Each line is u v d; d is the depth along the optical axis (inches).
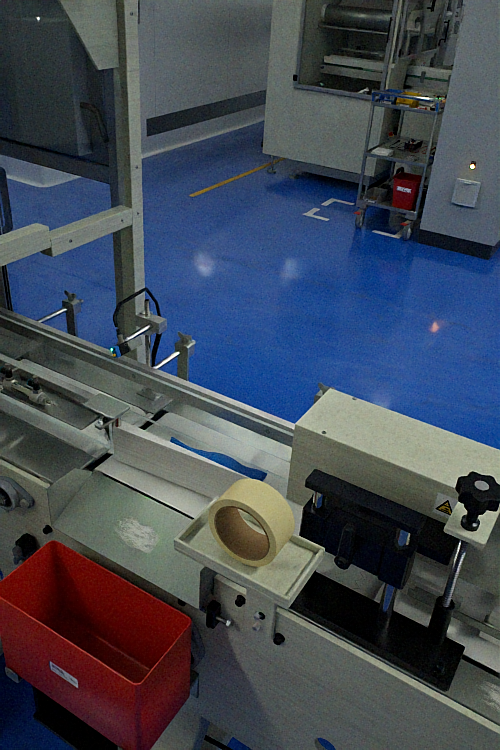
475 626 38.23
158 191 209.52
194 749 51.36
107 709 41.10
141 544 44.48
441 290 159.39
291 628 39.65
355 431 39.35
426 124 207.85
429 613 39.77
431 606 39.32
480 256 177.55
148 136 240.31
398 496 37.90
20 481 48.84
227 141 266.41
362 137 210.11
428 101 165.47
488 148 165.40
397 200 184.90
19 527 51.85
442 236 180.53
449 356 133.32
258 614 39.97
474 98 162.40
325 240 182.58
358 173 215.66
